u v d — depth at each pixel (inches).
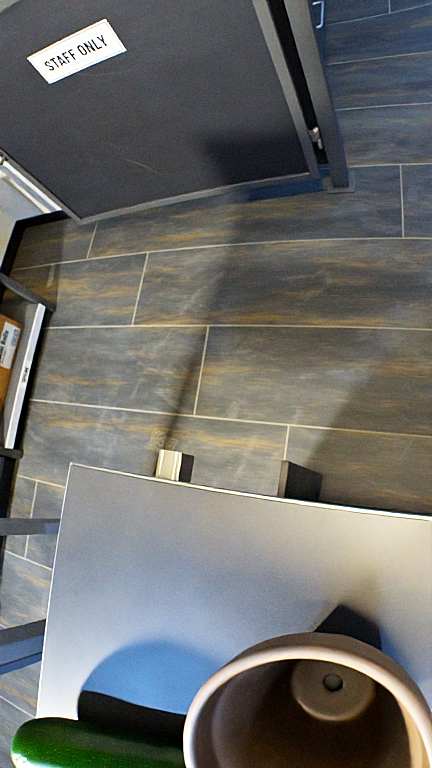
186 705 10.43
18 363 62.01
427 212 47.46
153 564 11.84
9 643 16.14
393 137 51.51
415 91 51.83
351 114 54.92
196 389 53.79
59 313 66.54
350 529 10.10
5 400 61.32
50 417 62.08
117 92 38.30
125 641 11.58
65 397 61.80
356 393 46.14
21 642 16.76
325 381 47.80
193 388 53.98
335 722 8.68
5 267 73.39
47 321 67.21
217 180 51.68
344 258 50.32
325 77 36.36
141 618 11.57
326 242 51.73
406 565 9.38
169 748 9.28
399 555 9.50
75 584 12.66
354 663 5.92
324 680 9.23
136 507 12.48
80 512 13.19
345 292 49.29
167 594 11.46
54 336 65.72
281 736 8.17
